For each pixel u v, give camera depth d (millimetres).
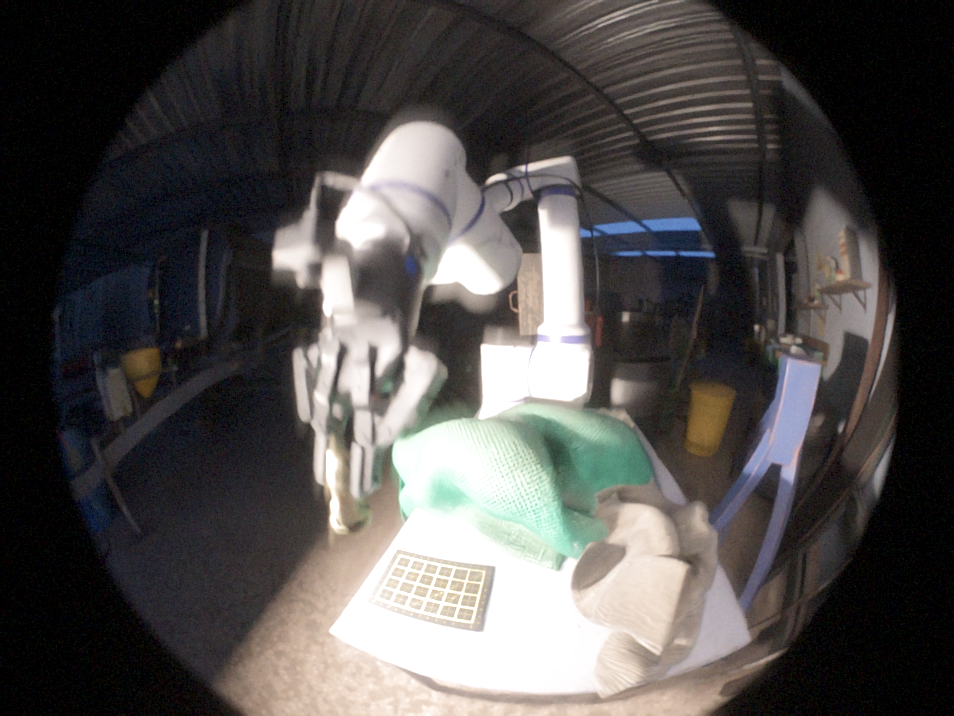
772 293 3139
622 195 3723
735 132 951
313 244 103
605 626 172
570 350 658
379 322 172
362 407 154
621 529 304
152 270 988
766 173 1193
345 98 1365
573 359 661
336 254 121
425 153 179
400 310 168
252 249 1588
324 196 3621
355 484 146
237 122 955
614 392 1231
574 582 263
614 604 189
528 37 802
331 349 165
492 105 1771
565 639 188
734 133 975
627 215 4453
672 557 186
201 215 2378
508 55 1038
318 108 1373
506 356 763
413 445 546
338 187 3398
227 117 849
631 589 188
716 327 7517
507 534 409
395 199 160
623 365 1179
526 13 558
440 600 273
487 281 332
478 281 331
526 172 634
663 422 1894
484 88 1503
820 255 641
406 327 173
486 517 447
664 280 9603
